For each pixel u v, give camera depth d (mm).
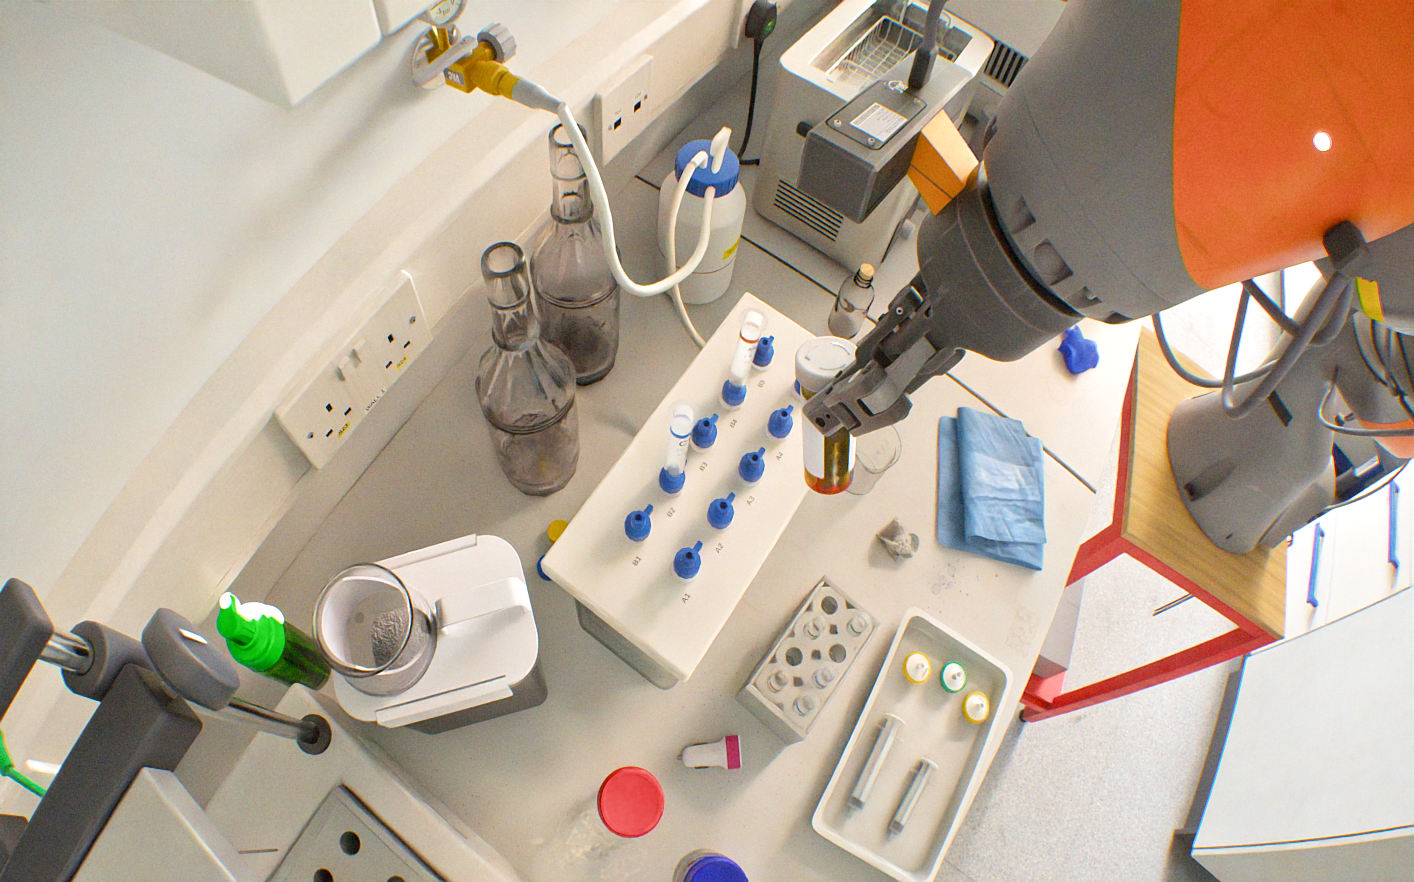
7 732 368
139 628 446
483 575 485
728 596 483
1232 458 700
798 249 821
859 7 678
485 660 466
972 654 643
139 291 364
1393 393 330
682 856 597
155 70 285
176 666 260
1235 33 102
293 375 469
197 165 350
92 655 259
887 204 679
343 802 508
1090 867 1371
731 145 884
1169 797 1415
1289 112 100
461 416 740
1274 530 735
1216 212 141
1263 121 109
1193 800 1403
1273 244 135
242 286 442
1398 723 757
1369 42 69
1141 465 805
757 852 597
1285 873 990
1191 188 143
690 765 612
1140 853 1372
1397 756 725
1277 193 119
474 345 771
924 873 576
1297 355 154
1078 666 1542
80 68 243
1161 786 1427
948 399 753
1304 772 1002
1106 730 1484
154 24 77
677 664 467
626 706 642
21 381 312
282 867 488
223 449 447
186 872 239
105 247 323
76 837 237
